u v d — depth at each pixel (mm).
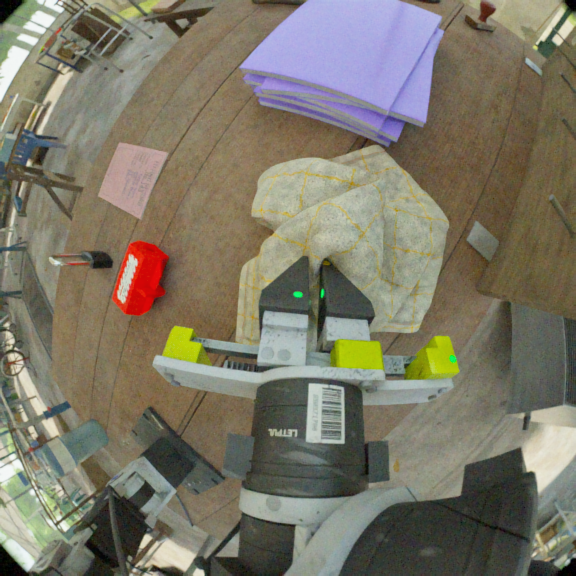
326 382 94
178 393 312
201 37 260
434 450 949
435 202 222
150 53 1138
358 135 232
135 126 298
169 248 293
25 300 1832
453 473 925
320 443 77
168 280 297
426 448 958
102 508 124
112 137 312
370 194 152
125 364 334
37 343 1801
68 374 404
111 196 312
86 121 1332
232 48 251
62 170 1434
